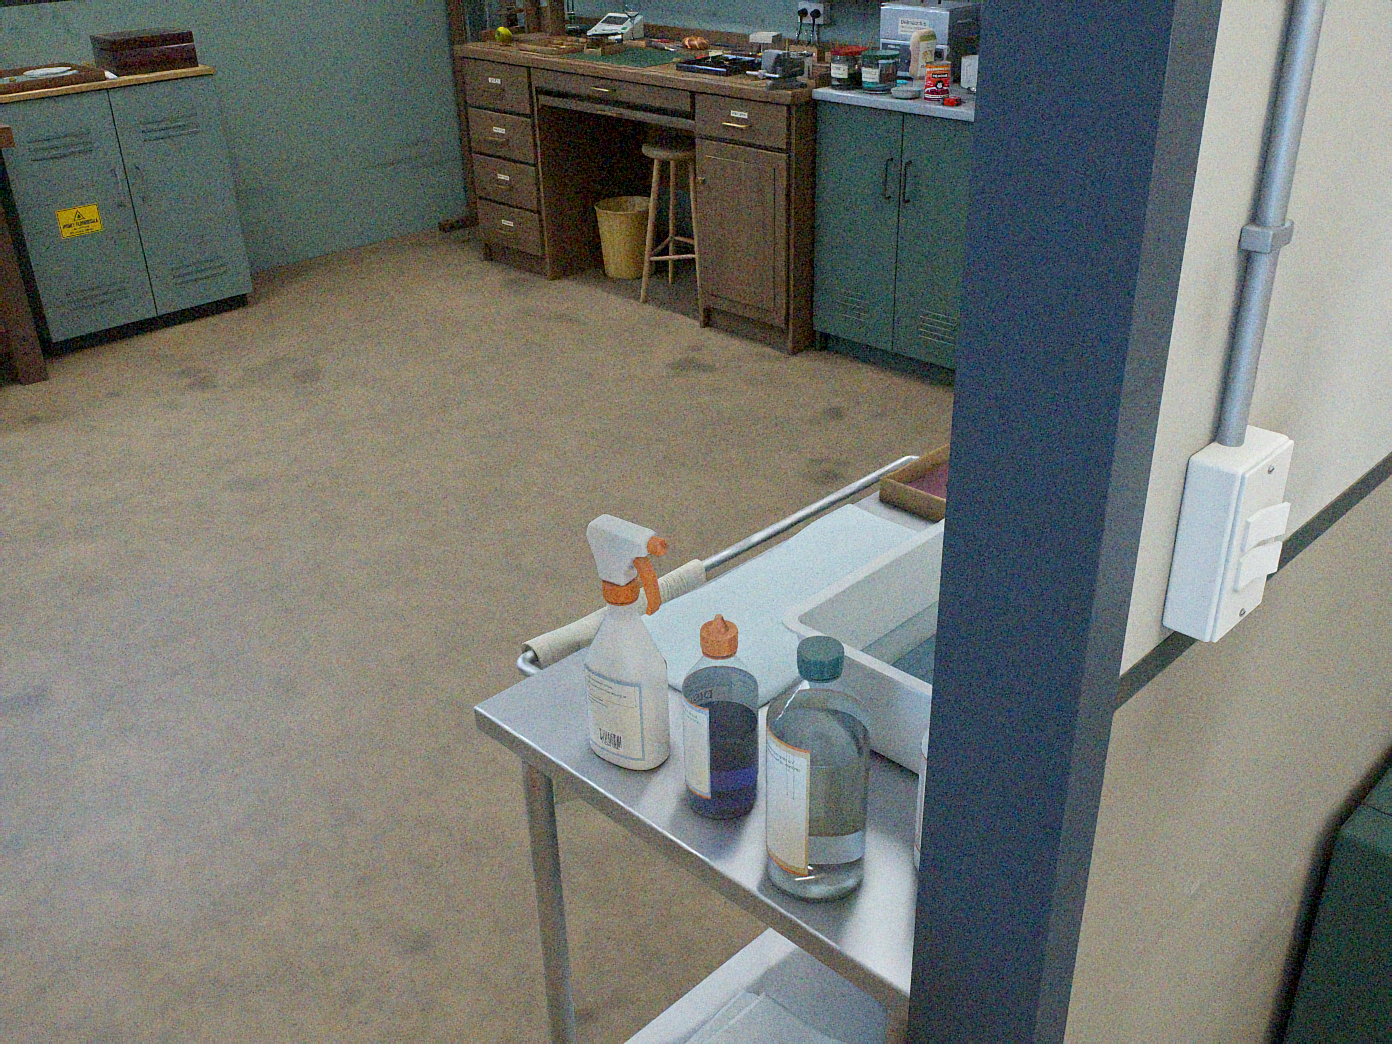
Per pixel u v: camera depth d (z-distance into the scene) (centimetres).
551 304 521.6
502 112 556.0
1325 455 97.0
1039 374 71.8
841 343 463.6
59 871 239.0
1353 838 130.3
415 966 216.8
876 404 423.4
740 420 414.5
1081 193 66.3
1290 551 97.8
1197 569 80.2
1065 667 77.6
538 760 134.9
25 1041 205.1
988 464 76.4
